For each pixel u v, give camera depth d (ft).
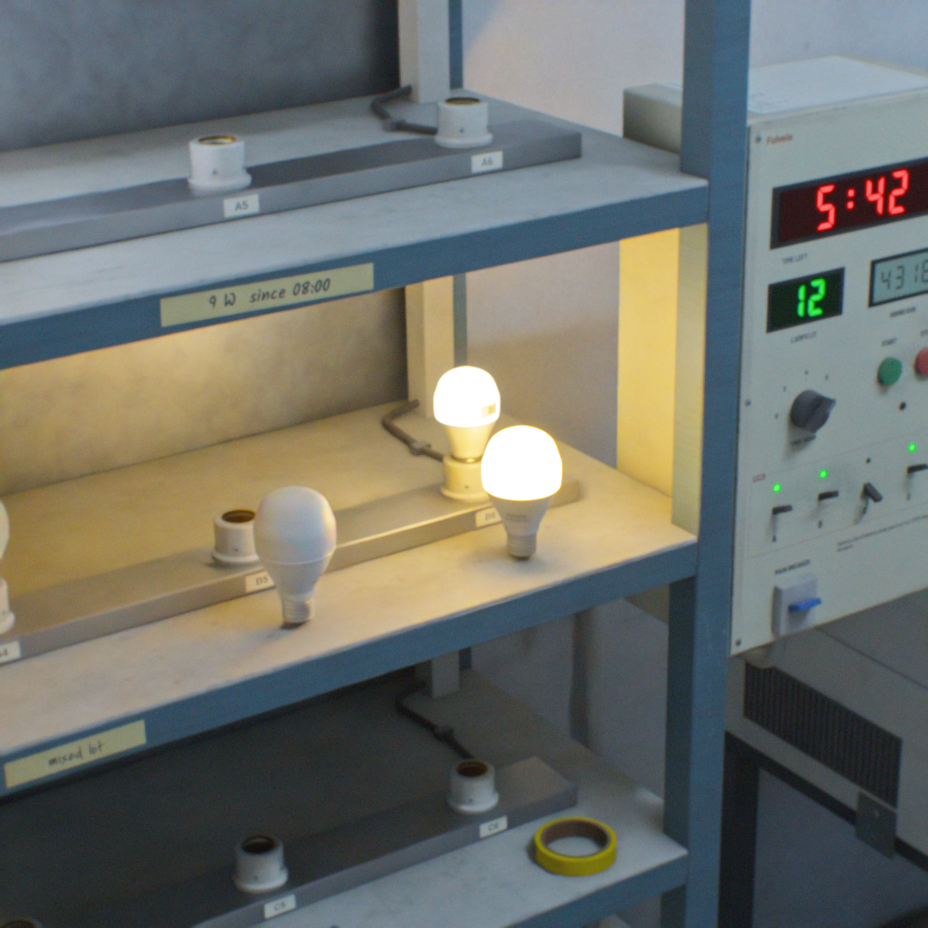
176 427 6.694
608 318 7.672
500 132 5.900
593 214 5.476
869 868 9.545
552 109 7.241
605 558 5.934
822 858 9.333
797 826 9.168
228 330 6.690
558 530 6.118
